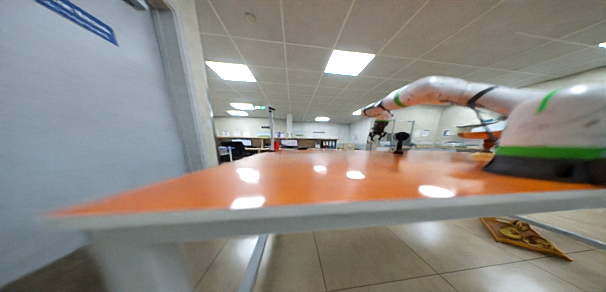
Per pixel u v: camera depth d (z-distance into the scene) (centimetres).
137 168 71.8
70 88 50.5
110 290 60.4
